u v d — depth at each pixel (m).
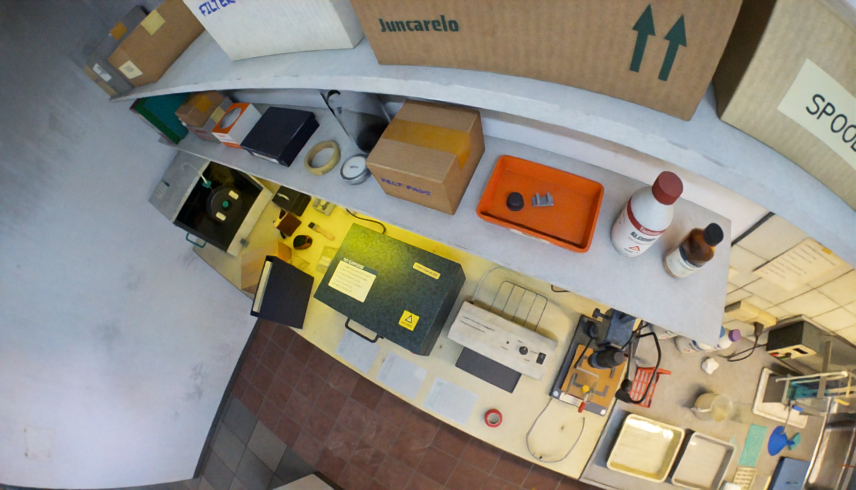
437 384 0.965
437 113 0.516
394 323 0.920
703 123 0.139
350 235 1.079
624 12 0.108
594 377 0.810
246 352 2.211
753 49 0.081
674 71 0.119
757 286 0.464
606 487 0.678
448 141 0.484
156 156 1.197
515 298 1.004
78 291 0.950
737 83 0.106
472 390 0.930
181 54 0.517
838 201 0.081
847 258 0.076
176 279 1.519
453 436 1.653
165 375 1.549
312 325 1.164
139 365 1.356
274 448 1.876
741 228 0.395
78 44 0.591
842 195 0.077
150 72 0.475
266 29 0.262
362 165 0.631
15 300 0.599
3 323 0.524
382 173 0.526
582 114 0.166
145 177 1.178
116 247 1.123
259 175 0.756
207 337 1.832
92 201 0.943
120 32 0.490
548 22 0.138
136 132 1.050
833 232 0.081
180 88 0.409
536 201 0.512
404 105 0.546
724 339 0.628
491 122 0.566
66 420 0.846
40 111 0.555
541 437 0.814
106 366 1.138
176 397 1.652
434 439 1.673
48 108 0.588
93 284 1.029
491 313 0.928
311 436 1.856
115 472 1.136
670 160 0.153
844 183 0.071
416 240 1.181
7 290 0.553
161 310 1.461
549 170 0.509
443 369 0.980
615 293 0.431
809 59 0.051
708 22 0.081
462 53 0.189
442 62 0.204
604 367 0.650
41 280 0.741
